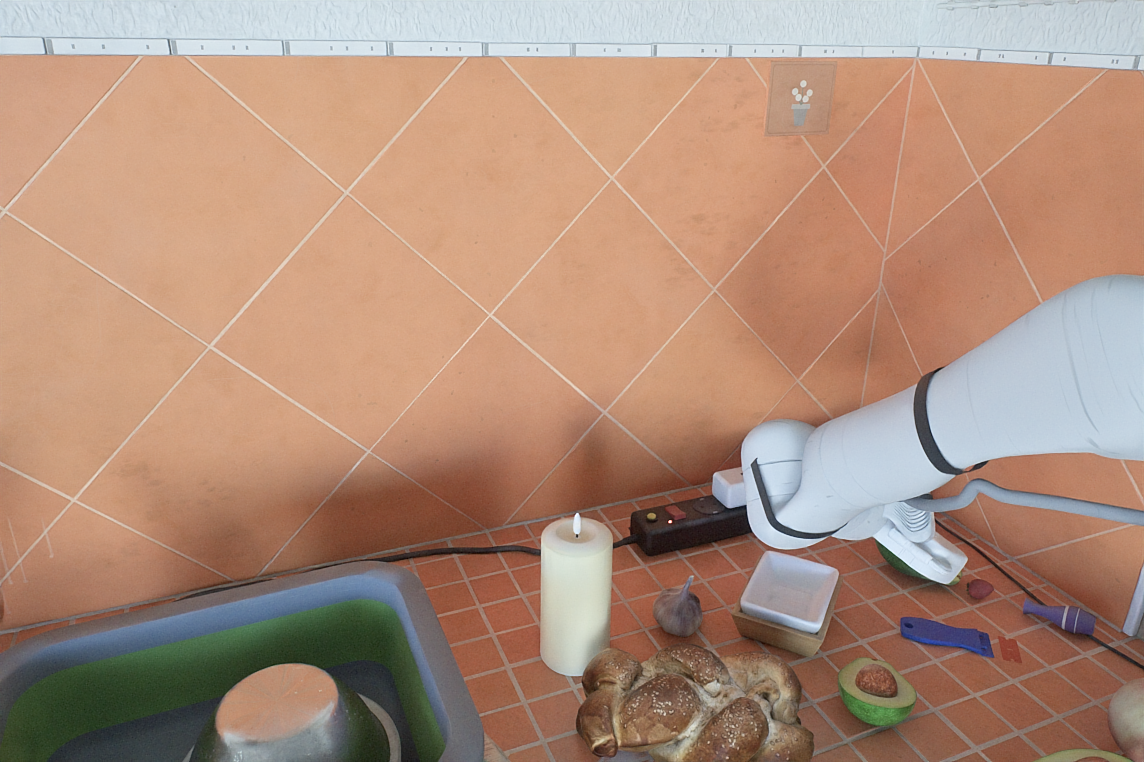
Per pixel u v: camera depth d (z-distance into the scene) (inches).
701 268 43.01
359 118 34.07
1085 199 35.99
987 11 39.70
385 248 36.34
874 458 21.97
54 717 28.15
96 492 35.21
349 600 31.81
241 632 30.40
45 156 30.38
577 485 44.77
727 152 41.23
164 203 32.41
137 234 32.42
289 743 24.89
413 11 33.82
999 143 39.57
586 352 42.10
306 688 26.78
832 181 44.28
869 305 48.34
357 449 39.13
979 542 43.37
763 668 31.64
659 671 31.49
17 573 35.12
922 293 45.22
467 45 34.72
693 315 43.84
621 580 39.88
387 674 32.09
